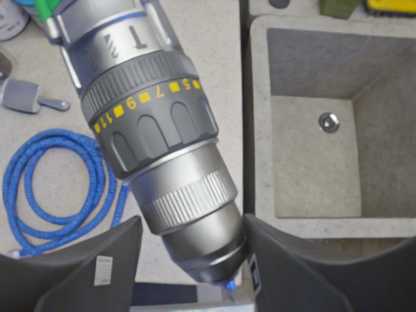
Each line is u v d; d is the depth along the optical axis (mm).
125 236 107
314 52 664
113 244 92
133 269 120
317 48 648
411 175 613
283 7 595
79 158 500
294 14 597
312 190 833
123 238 104
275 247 88
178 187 110
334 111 884
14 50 555
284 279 80
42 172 496
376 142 753
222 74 525
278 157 858
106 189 486
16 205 485
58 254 73
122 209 468
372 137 772
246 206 631
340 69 725
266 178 521
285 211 823
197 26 550
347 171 841
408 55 627
